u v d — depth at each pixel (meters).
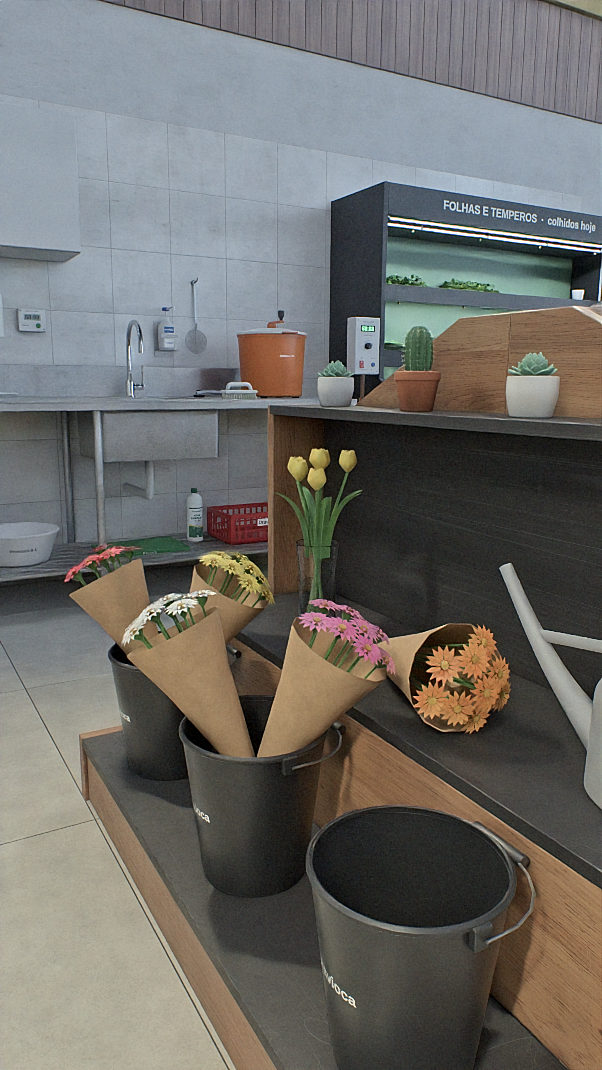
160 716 1.544
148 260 3.772
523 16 4.584
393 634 1.662
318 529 1.640
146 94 3.633
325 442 1.952
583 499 1.260
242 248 3.997
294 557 1.977
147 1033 1.168
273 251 4.085
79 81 3.482
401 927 0.795
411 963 0.807
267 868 1.219
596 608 1.257
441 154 4.494
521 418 1.211
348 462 1.620
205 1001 1.199
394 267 4.435
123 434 3.267
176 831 1.415
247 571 1.549
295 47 3.932
